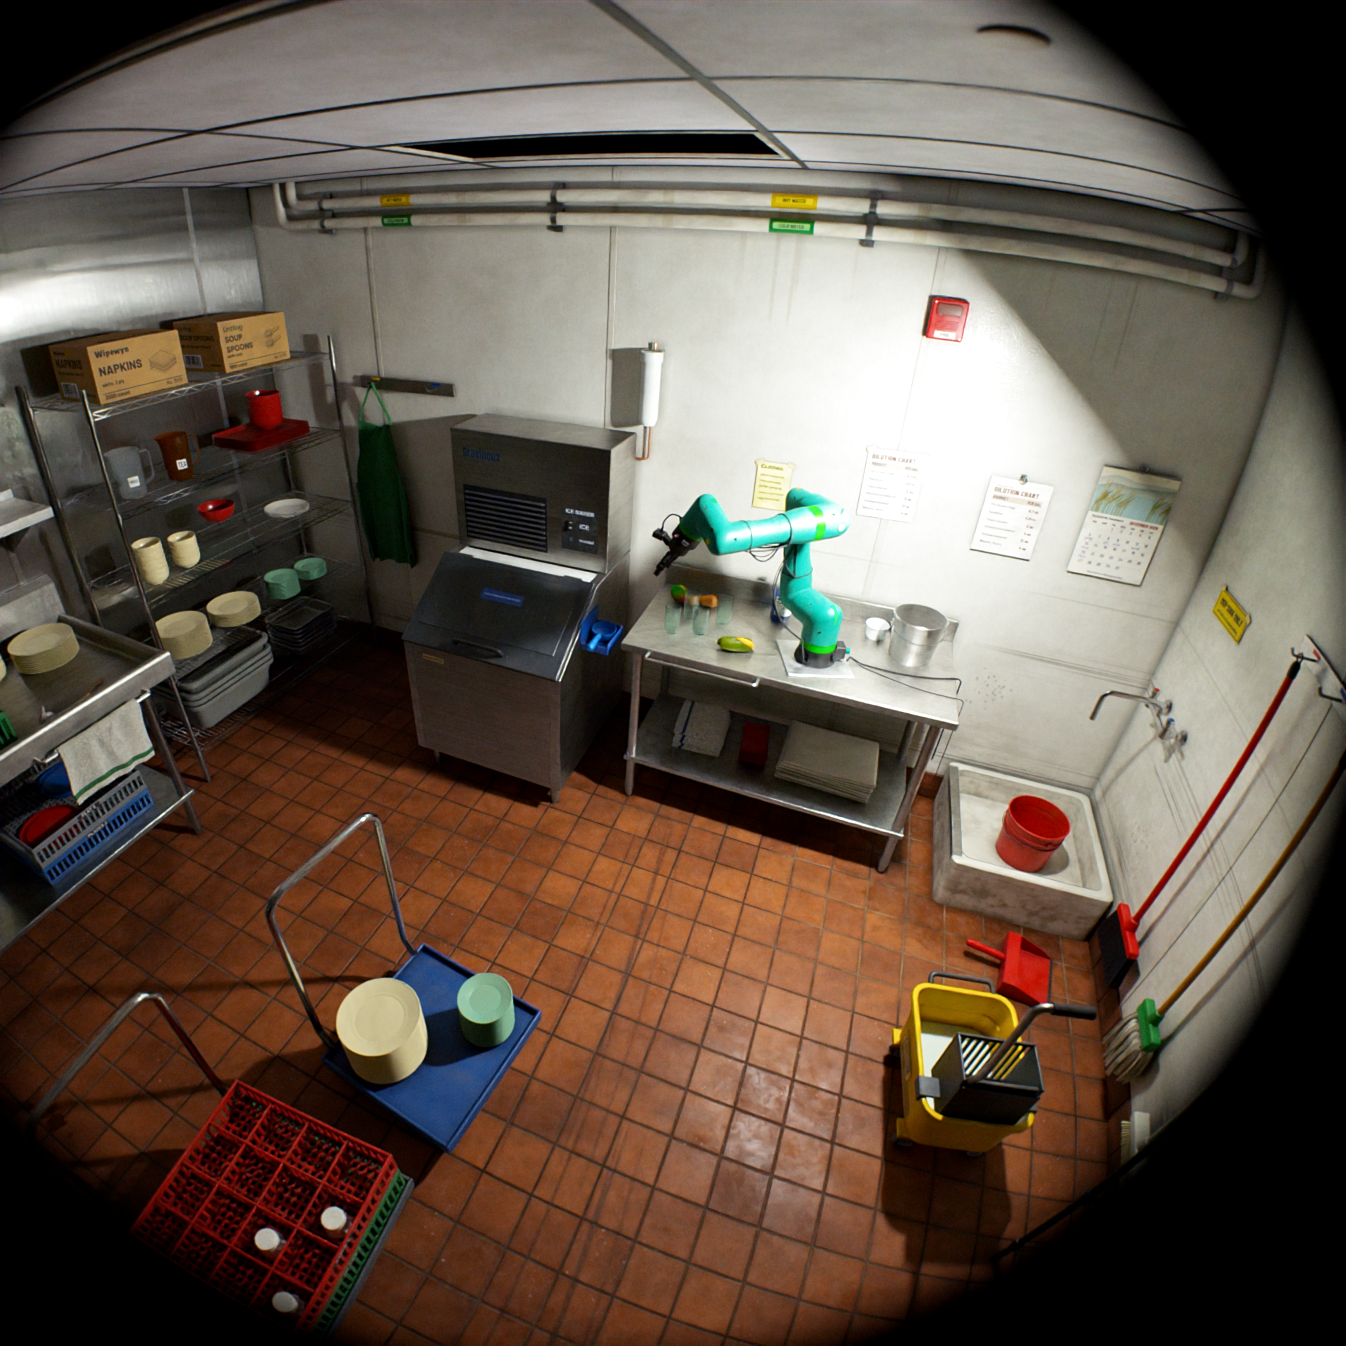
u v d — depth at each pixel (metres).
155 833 2.863
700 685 3.427
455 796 3.149
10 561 2.492
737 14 0.707
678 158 2.139
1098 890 2.394
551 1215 1.717
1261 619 1.829
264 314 2.958
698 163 2.273
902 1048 2.005
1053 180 1.739
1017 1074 1.682
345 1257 1.382
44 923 2.407
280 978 2.319
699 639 2.753
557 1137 1.909
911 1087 1.839
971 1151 1.787
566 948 2.486
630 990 2.345
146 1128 1.811
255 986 2.283
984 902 2.576
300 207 2.958
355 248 3.024
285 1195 1.503
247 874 2.710
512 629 2.794
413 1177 1.787
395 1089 1.894
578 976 2.388
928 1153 1.841
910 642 2.550
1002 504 2.464
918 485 2.569
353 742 3.457
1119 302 2.020
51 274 2.355
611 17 0.739
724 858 2.872
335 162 2.259
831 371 2.507
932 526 2.624
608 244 2.600
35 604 2.586
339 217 2.978
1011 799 2.973
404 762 3.339
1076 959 2.407
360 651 4.196
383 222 2.843
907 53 0.784
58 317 2.435
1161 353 2.032
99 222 2.470
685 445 2.869
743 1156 1.863
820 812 2.773
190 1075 1.982
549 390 2.994
